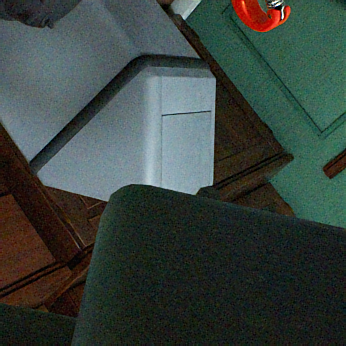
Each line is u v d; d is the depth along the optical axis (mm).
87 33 1492
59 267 1771
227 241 55
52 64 1538
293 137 2789
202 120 1678
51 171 1569
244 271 53
